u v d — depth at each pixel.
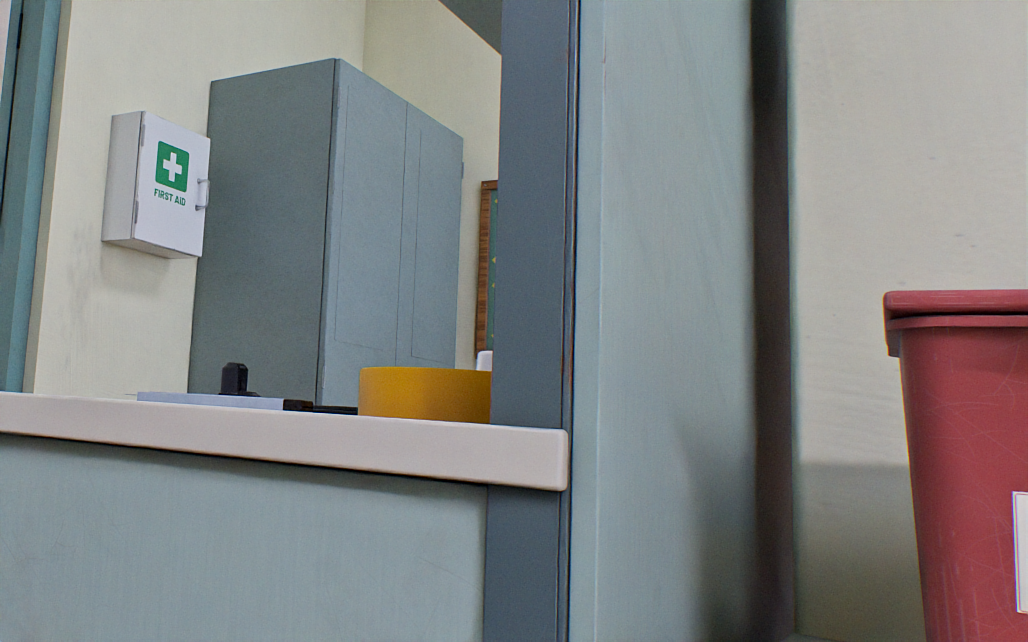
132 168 2.681
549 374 0.362
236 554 0.439
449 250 3.380
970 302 0.341
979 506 0.338
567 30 0.380
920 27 0.556
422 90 3.749
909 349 0.360
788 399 0.712
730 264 0.554
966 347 0.345
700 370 0.483
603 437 0.353
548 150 0.376
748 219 0.605
